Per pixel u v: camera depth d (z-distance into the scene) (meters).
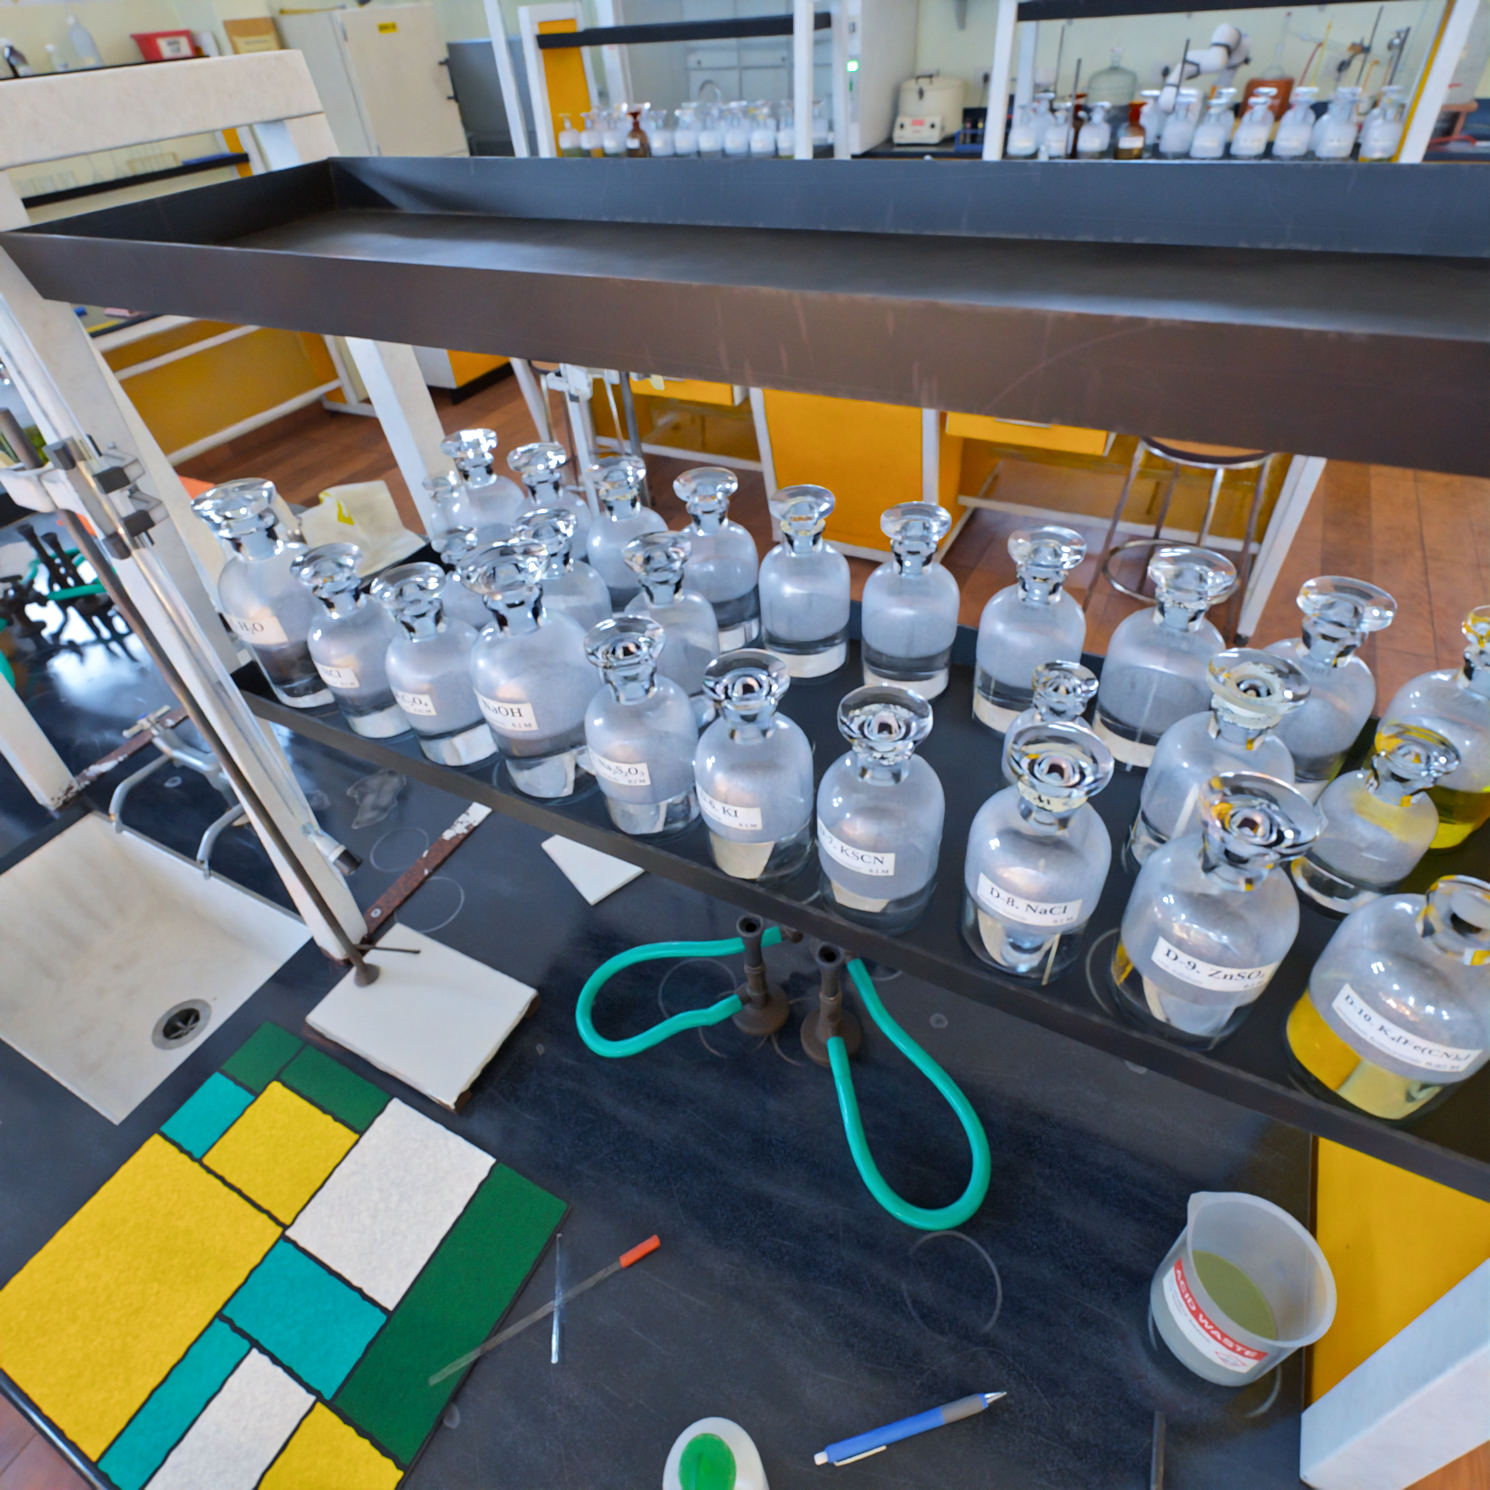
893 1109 0.781
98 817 1.171
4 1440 1.290
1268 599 2.712
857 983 0.818
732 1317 0.667
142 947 1.218
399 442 0.848
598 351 0.370
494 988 0.876
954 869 0.559
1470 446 0.247
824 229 0.533
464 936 0.957
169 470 1.176
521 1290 0.690
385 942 0.929
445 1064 0.817
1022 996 0.457
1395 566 2.805
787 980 0.888
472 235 0.590
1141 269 0.423
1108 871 0.550
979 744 0.647
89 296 0.520
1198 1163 0.729
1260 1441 0.592
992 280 0.425
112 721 1.299
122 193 3.471
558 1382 0.643
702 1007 0.871
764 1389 0.632
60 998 1.162
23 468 0.532
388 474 3.887
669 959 0.917
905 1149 0.754
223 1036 0.882
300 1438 0.625
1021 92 2.426
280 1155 0.781
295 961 0.946
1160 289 0.396
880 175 0.506
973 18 4.411
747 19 2.640
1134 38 4.169
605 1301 0.681
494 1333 0.670
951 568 2.973
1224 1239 0.649
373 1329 0.674
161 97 0.578
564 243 0.552
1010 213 0.483
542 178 0.607
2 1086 0.856
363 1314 0.682
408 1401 0.637
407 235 0.605
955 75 4.594
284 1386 0.649
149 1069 1.075
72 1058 1.092
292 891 0.883
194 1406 0.644
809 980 0.886
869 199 0.514
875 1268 0.686
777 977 0.892
